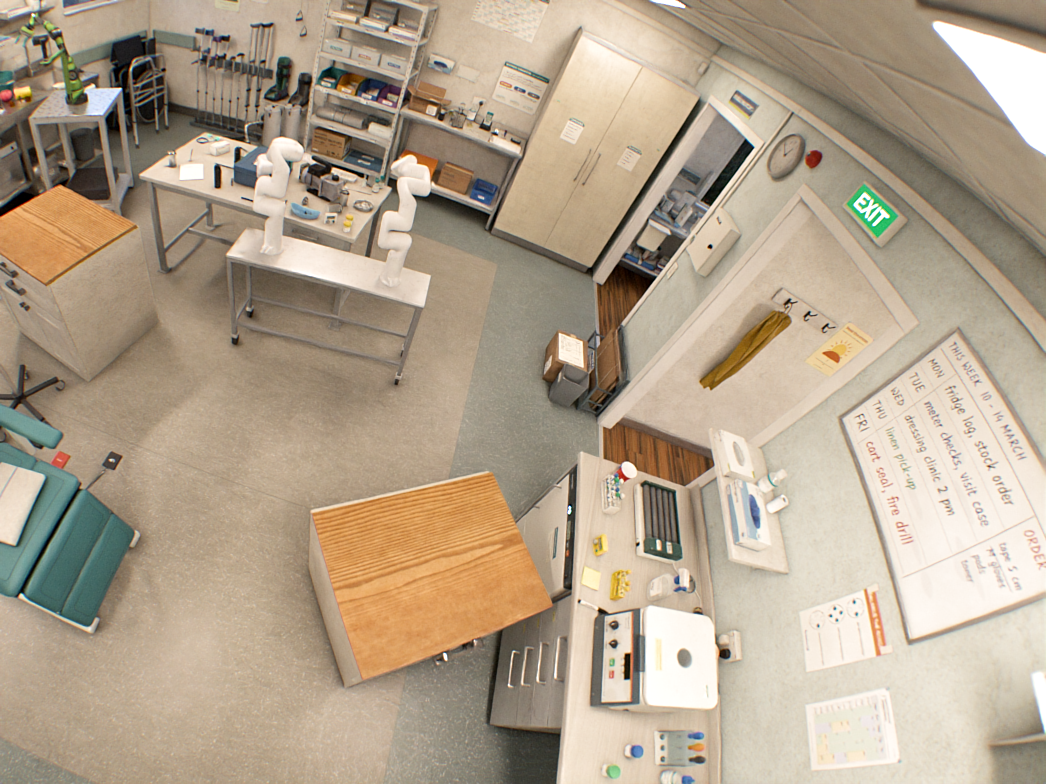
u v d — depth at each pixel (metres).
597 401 3.442
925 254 1.176
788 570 1.429
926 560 0.954
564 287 4.432
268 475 2.372
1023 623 0.647
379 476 2.612
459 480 1.870
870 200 1.415
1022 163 0.457
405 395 3.008
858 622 1.092
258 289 3.086
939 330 1.090
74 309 1.893
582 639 1.524
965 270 1.018
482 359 3.446
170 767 1.435
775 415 3.226
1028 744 0.521
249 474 2.334
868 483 1.227
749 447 1.745
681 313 2.778
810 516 1.423
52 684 1.403
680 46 3.230
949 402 1.011
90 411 2.150
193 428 2.350
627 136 3.499
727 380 3.042
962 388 0.977
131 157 3.468
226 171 2.508
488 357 3.481
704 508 2.014
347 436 2.685
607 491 1.947
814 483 1.452
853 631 1.096
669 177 3.694
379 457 2.682
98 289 1.996
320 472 2.495
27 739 1.229
